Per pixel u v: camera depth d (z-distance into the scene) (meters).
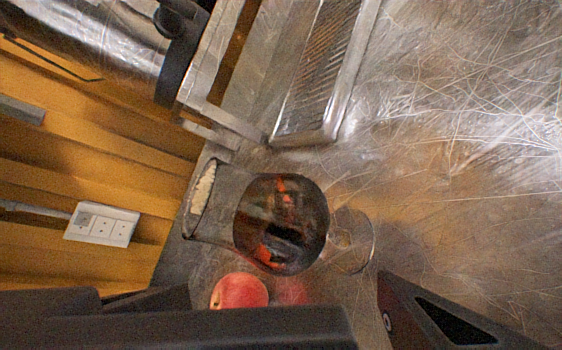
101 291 0.525
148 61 0.328
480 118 0.153
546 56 0.136
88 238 0.475
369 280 0.179
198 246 0.602
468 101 0.164
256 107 0.617
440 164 0.165
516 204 0.124
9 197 0.450
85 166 0.508
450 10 0.204
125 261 0.563
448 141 0.166
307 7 0.551
